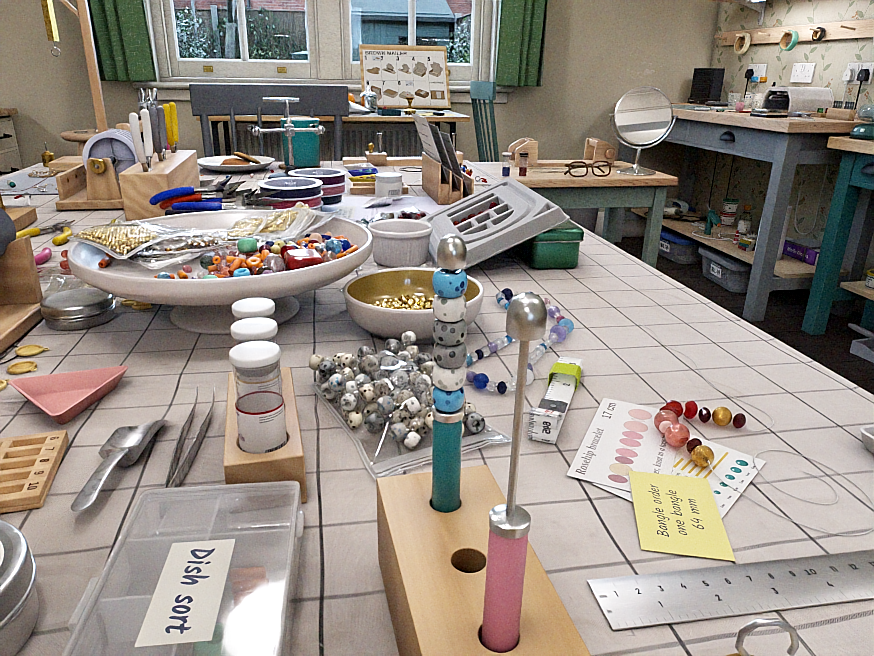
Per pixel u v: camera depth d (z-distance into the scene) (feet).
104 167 3.085
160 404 1.355
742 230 10.824
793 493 1.099
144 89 10.947
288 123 3.853
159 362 1.547
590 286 2.152
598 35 11.983
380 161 4.749
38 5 10.304
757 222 11.442
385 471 1.141
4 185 3.728
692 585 0.890
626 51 12.178
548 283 2.176
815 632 0.824
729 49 11.961
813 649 0.800
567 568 0.924
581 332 1.768
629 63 12.268
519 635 0.640
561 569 0.922
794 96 9.180
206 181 3.783
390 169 4.631
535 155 6.101
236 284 1.452
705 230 10.878
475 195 2.774
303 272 1.522
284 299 1.846
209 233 1.996
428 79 10.985
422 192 3.773
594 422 1.302
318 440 1.233
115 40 10.104
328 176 3.022
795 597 0.873
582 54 12.056
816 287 8.360
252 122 11.211
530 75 11.494
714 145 9.541
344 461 1.168
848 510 1.058
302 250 1.659
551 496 1.081
